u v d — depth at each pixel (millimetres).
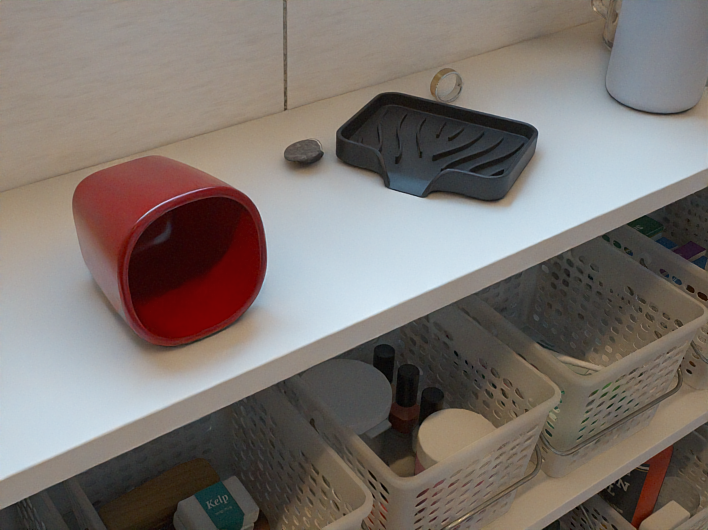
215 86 636
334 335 484
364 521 675
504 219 574
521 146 633
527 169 624
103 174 475
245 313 492
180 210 519
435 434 733
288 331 481
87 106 586
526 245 552
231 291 489
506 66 757
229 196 447
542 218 576
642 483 1029
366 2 677
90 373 451
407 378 794
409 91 714
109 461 758
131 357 461
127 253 425
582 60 772
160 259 519
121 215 434
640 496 1042
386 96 672
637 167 632
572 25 831
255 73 650
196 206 505
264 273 479
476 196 585
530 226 569
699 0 640
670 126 682
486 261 538
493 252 545
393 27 705
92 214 453
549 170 624
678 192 628
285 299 503
